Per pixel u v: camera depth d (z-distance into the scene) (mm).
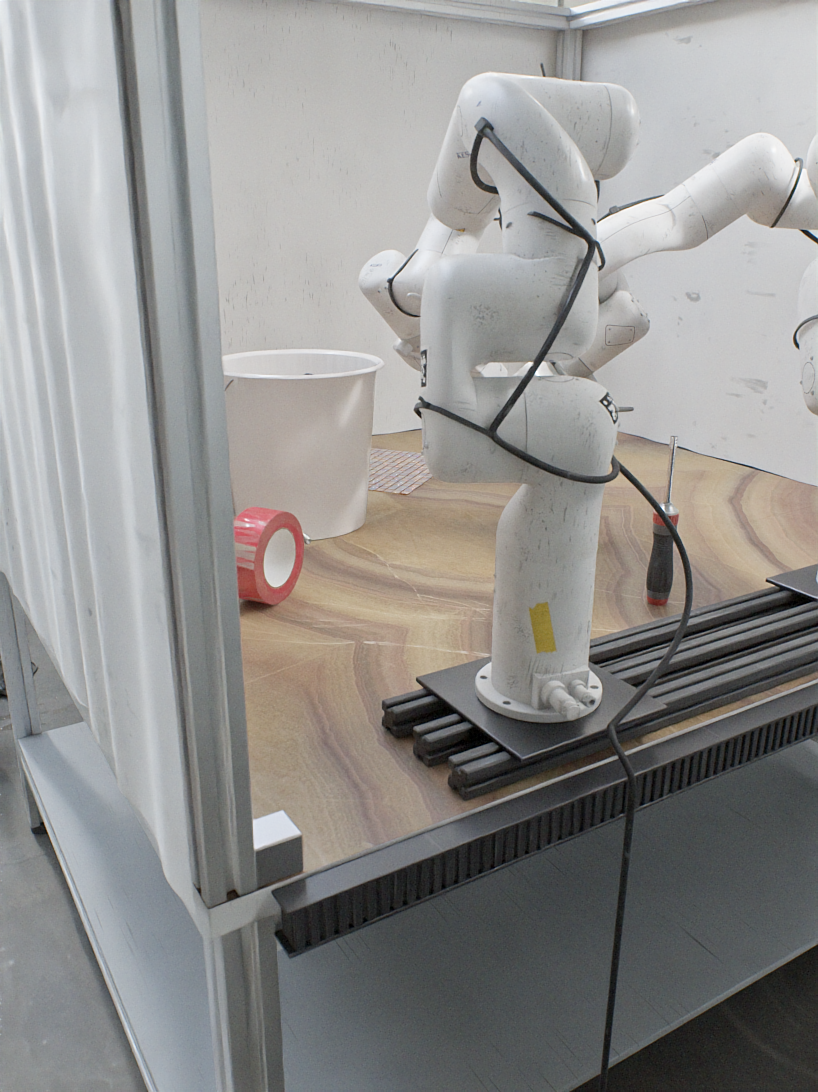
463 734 882
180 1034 1198
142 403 567
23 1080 1404
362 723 949
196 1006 1240
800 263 1726
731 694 986
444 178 1031
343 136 1909
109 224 560
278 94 1818
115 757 829
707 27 1811
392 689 1016
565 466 812
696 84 1855
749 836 1583
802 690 1024
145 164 519
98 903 1423
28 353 869
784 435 1822
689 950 1338
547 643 868
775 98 1717
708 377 1954
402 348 1317
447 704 919
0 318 978
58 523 909
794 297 1750
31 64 667
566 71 2086
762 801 1677
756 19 1716
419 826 791
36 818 1938
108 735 884
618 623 1181
